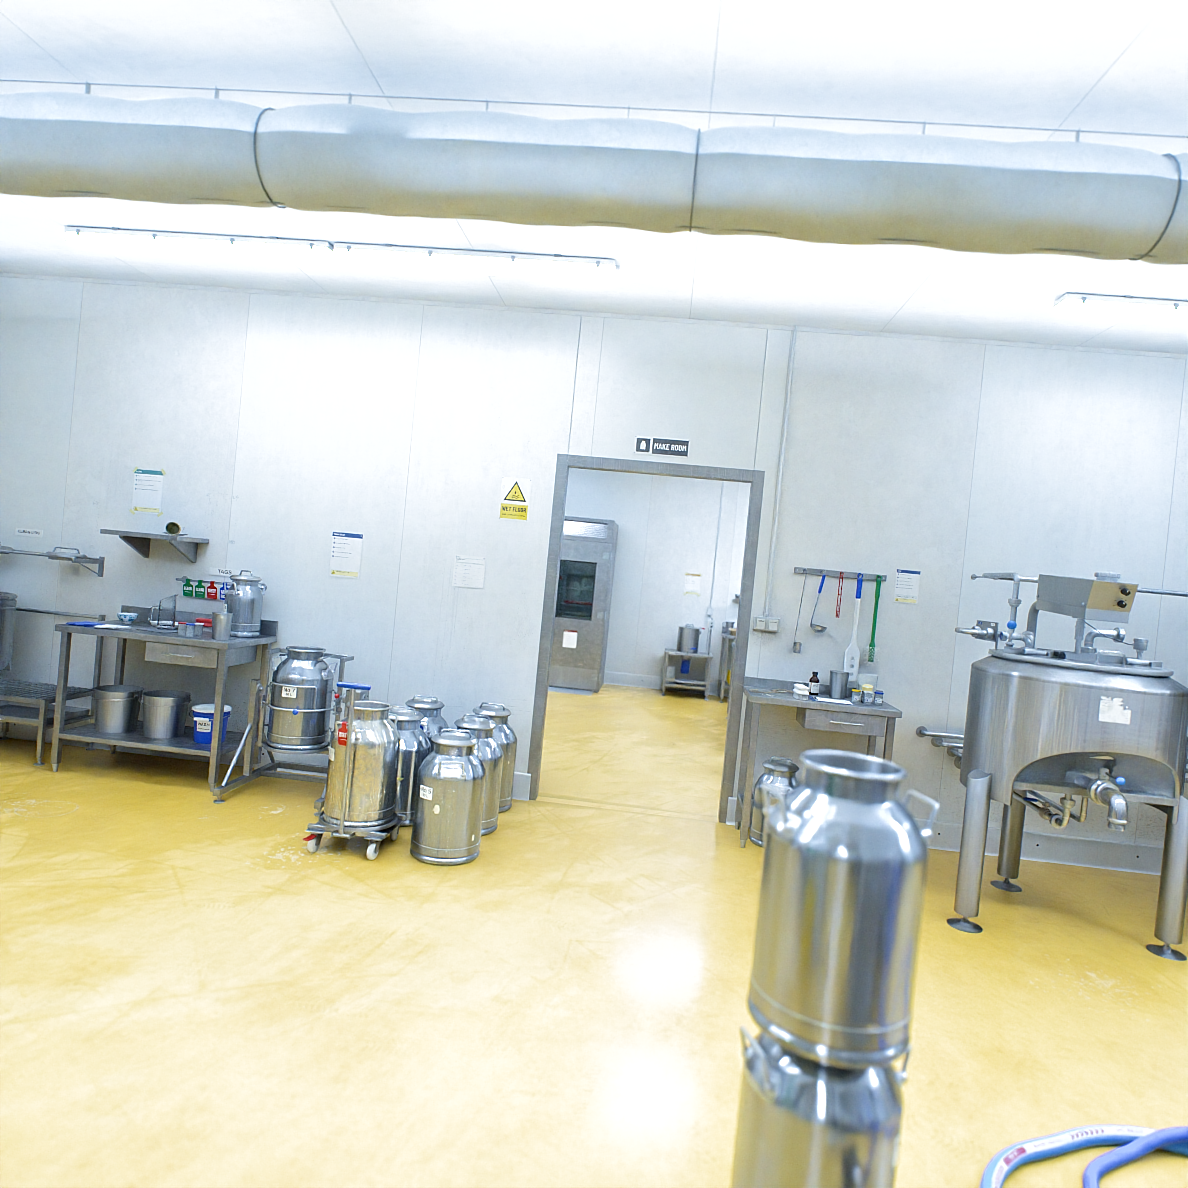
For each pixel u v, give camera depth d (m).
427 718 4.902
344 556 5.287
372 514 5.273
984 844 3.752
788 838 1.693
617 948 3.235
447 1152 2.026
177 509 5.383
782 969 1.680
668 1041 2.613
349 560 5.284
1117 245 2.564
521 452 5.189
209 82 2.948
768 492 5.063
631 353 5.126
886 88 2.613
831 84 2.621
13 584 5.484
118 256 4.930
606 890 3.822
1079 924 3.951
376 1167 1.953
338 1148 2.003
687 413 5.100
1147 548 4.879
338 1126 2.080
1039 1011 3.040
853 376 5.014
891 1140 1.657
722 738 7.933
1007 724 3.697
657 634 11.114
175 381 5.377
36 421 5.461
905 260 3.914
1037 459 4.928
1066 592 3.863
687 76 2.652
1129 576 4.889
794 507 5.050
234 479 5.349
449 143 2.627
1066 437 4.913
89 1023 2.409
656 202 2.639
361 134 2.652
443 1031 2.549
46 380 5.453
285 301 5.310
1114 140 2.771
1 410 5.481
